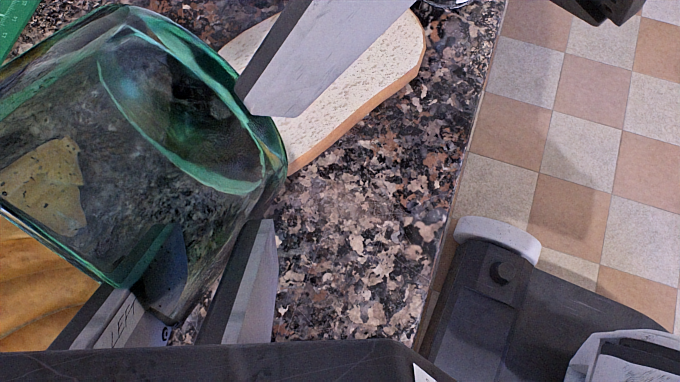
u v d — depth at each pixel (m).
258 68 0.092
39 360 0.063
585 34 1.304
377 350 0.064
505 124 1.226
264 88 0.092
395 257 0.234
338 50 0.097
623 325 0.915
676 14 1.320
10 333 0.180
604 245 1.130
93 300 0.092
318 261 0.233
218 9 0.278
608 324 0.915
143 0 0.281
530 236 0.948
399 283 0.230
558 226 1.145
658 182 1.175
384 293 0.229
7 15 0.276
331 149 0.251
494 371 0.872
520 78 1.265
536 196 1.168
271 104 0.099
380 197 0.243
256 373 0.061
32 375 0.061
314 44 0.089
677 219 1.147
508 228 0.944
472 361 0.878
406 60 0.248
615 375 0.470
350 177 0.246
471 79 0.263
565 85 1.258
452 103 0.258
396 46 0.251
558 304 0.928
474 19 0.274
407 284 0.230
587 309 0.924
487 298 0.911
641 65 1.273
